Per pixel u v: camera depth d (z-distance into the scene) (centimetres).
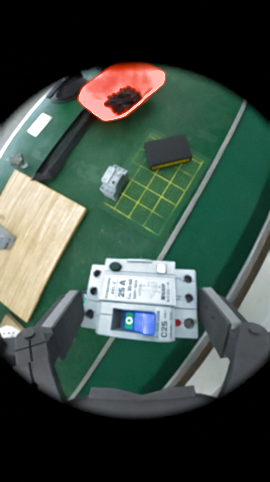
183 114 45.6
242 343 5.1
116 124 46.7
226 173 43.9
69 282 45.0
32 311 43.8
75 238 45.6
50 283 45.4
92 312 11.0
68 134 47.6
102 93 45.5
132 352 42.9
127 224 44.6
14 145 48.8
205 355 40.5
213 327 7.8
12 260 44.7
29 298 43.7
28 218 45.0
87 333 44.0
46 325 6.6
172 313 8.4
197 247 43.4
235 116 44.6
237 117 43.9
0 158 49.0
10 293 44.2
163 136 45.3
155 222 44.2
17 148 48.6
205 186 44.1
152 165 41.9
